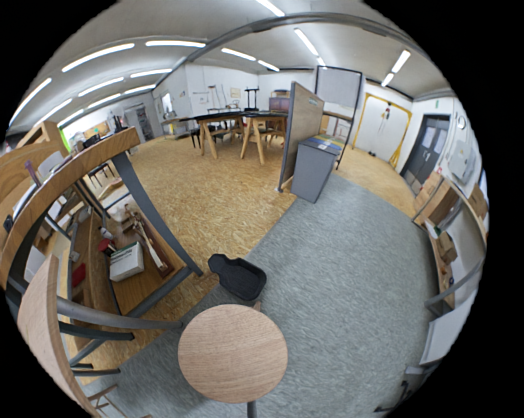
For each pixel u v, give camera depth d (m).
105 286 0.646
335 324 0.497
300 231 1.005
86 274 0.467
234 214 1.171
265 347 0.221
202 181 1.619
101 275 0.704
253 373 0.174
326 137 1.321
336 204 1.227
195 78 2.763
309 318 0.557
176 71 2.539
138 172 2.157
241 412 0.187
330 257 0.817
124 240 0.770
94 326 0.273
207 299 0.677
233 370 0.181
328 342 0.432
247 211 1.192
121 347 0.369
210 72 2.905
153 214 0.355
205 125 1.798
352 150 3.156
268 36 1.247
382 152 2.931
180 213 1.210
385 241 0.828
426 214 0.774
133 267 0.560
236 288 0.724
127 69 1.449
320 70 0.988
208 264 0.767
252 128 2.722
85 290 0.371
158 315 0.581
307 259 0.829
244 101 4.736
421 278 0.437
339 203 1.238
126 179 0.245
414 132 1.217
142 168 2.290
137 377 0.254
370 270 0.681
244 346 0.227
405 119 1.483
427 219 0.673
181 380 0.316
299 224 1.058
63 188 0.110
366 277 0.653
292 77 3.447
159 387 0.249
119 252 0.621
